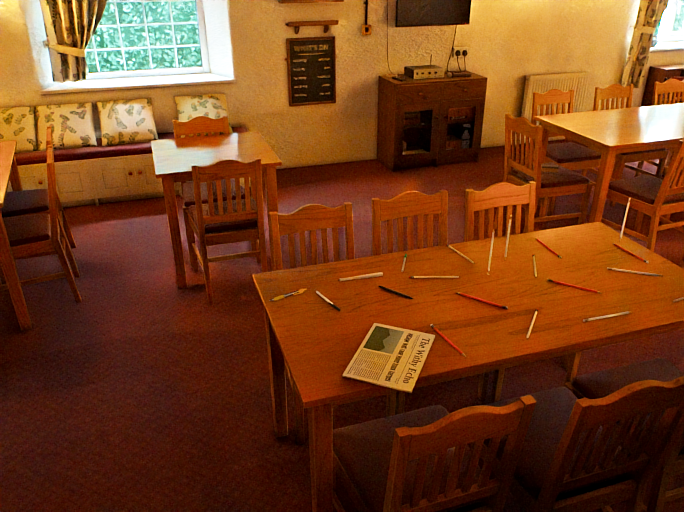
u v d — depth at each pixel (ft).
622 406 4.833
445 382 9.226
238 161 10.209
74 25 15.372
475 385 9.160
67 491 7.374
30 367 9.602
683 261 12.811
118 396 8.961
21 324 10.467
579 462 5.181
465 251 7.813
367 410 8.665
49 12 14.937
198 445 8.061
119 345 10.136
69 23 15.300
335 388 5.355
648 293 6.829
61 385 9.197
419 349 5.833
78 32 15.360
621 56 20.550
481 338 6.043
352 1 16.977
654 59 21.032
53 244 10.738
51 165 10.177
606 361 9.687
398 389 5.321
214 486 7.437
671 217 14.952
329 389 5.343
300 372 5.562
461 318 6.376
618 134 12.834
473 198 8.921
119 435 8.233
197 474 7.610
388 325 6.261
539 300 6.701
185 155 11.611
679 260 12.853
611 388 6.759
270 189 11.524
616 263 7.493
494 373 8.680
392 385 5.348
